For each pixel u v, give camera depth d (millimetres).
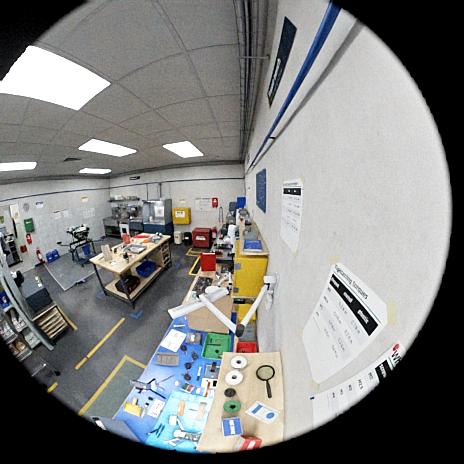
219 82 819
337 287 186
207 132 1987
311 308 265
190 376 460
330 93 156
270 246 897
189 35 330
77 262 2841
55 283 1639
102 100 749
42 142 812
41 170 1721
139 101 960
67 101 502
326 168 264
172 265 3433
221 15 183
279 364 270
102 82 525
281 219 680
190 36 339
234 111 1320
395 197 68
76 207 3818
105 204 5399
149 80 700
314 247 328
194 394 319
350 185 179
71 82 343
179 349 716
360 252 142
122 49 312
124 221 4954
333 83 129
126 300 1786
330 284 214
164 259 3092
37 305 496
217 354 675
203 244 4462
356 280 134
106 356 742
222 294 736
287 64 276
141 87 762
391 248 70
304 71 165
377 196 107
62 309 1115
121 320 1473
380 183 98
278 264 673
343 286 167
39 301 559
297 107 345
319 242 303
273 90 524
